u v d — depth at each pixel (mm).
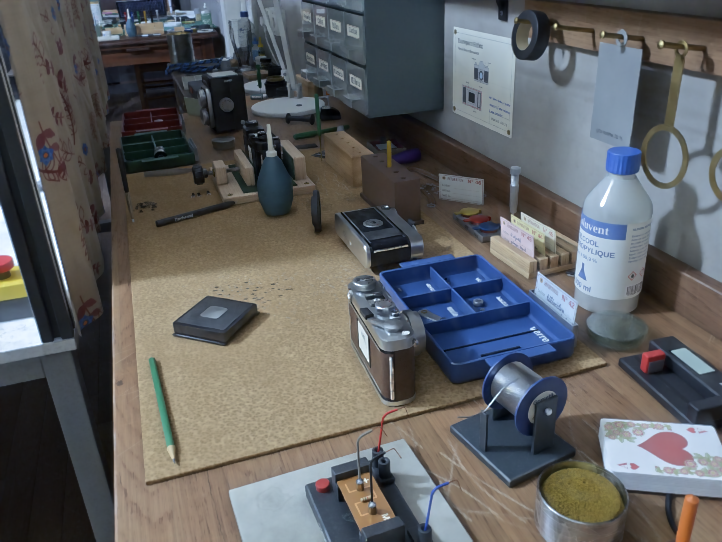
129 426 613
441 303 777
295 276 866
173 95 5023
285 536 481
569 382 643
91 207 1205
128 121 1654
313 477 533
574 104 891
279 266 895
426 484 521
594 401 616
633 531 481
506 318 738
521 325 725
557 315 694
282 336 735
